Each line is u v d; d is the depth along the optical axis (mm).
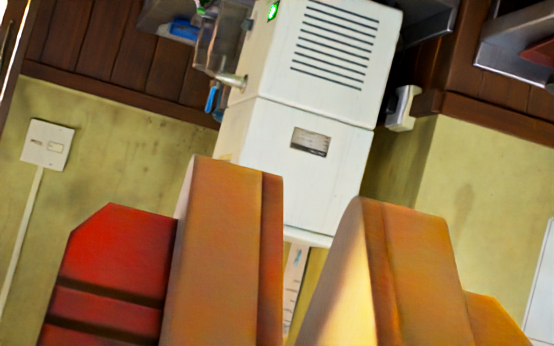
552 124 2367
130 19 3562
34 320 3475
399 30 2448
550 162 2385
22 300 3468
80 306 73
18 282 3466
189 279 72
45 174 3492
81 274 76
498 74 2362
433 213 2322
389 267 80
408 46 2596
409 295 77
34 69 3473
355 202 89
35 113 3489
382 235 83
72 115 3515
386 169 2545
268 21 2456
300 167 2388
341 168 2409
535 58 2309
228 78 2502
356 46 2422
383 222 85
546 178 2382
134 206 3553
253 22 2621
